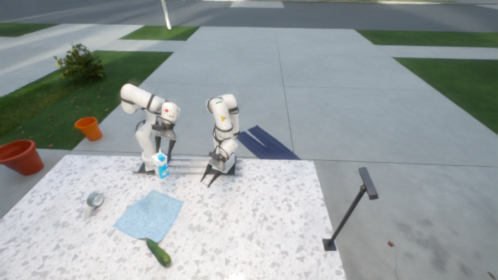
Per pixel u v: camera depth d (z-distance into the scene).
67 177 1.360
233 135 1.254
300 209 1.194
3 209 2.170
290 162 1.478
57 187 1.299
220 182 1.338
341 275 0.941
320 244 1.045
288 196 1.261
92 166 1.435
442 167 2.670
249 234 1.081
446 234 2.002
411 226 2.061
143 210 1.171
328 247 1.022
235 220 1.140
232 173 1.360
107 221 1.130
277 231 1.095
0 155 2.391
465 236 1.989
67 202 1.218
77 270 0.949
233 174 1.356
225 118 1.050
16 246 1.027
